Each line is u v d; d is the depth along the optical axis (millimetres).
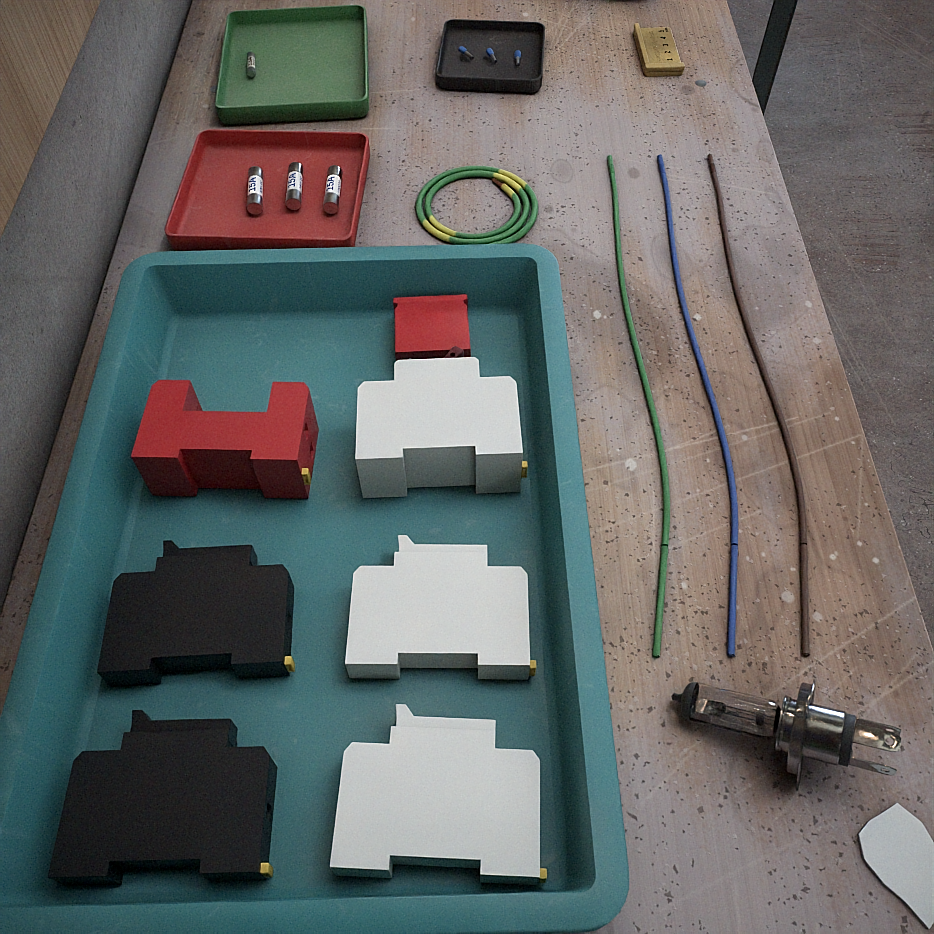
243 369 519
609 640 425
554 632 415
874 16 2195
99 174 573
